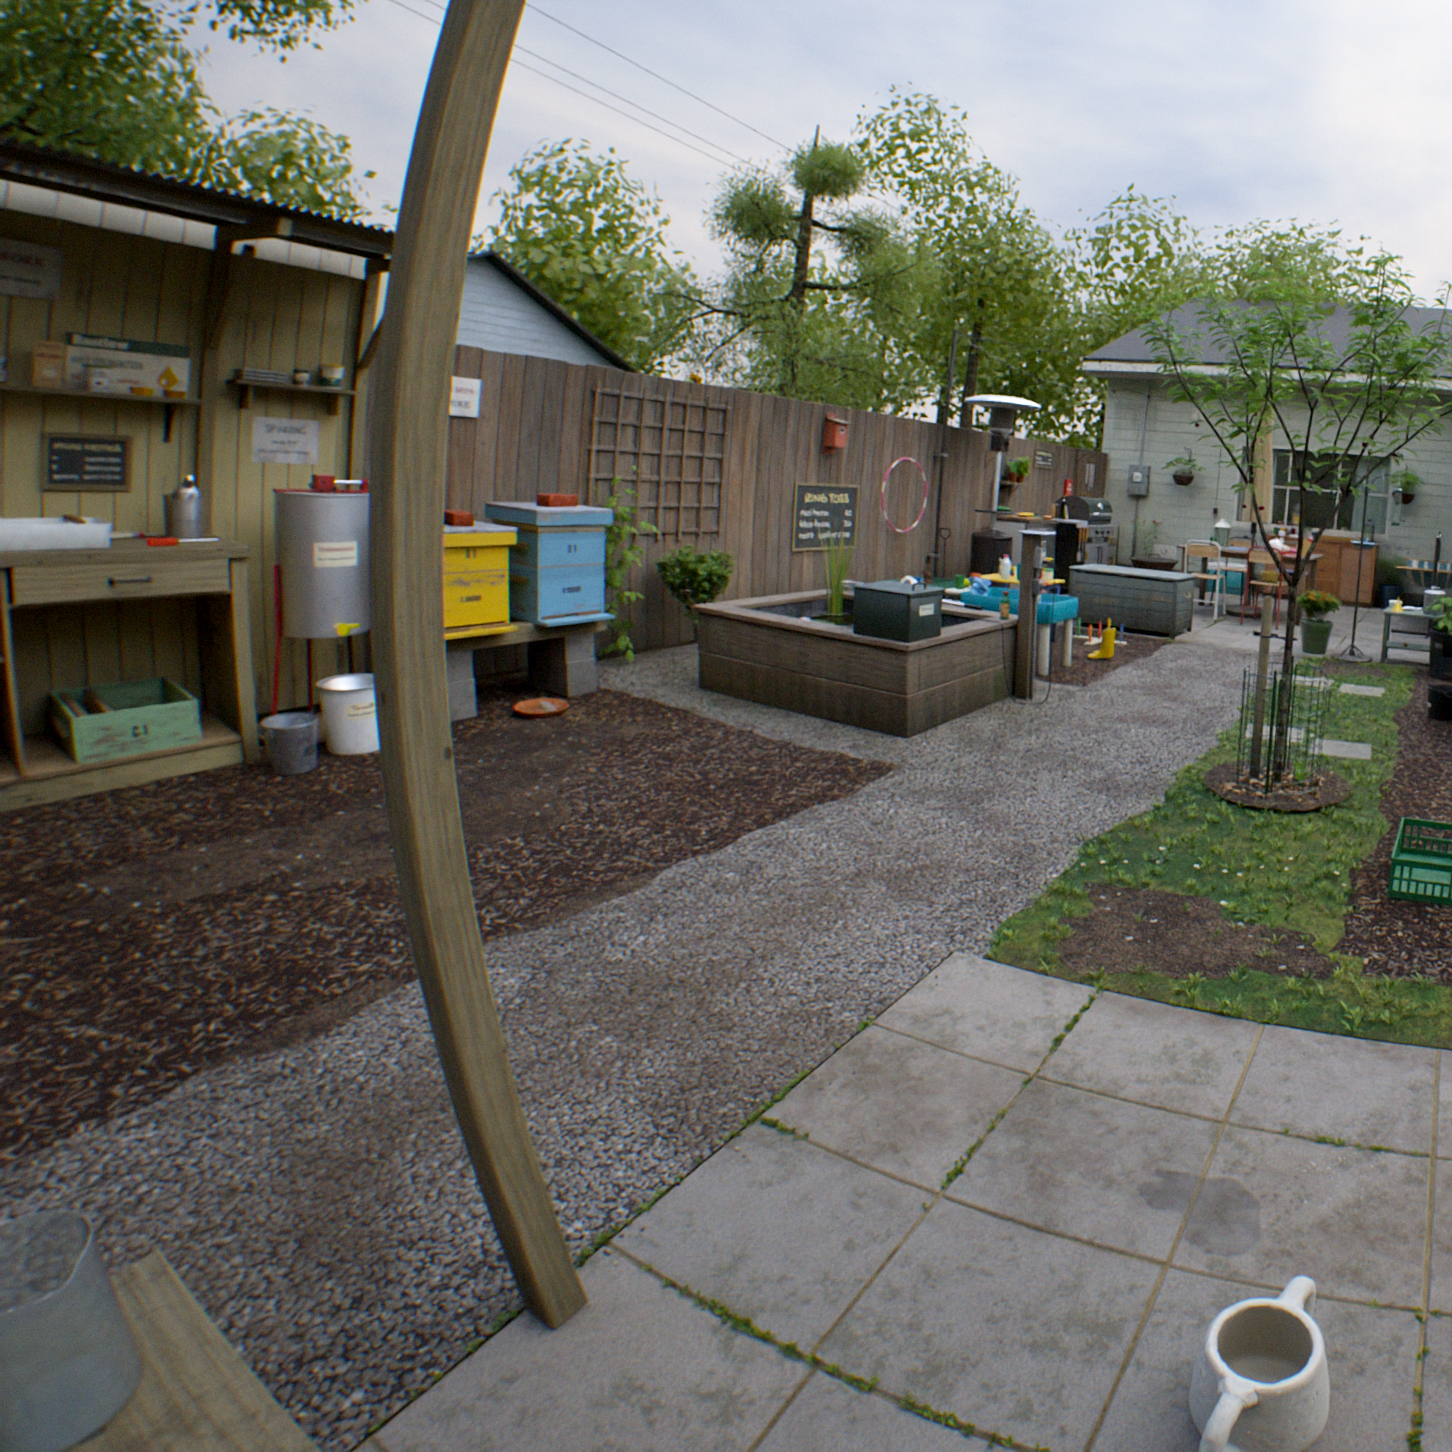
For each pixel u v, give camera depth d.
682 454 4.676
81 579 1.249
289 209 1.687
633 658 4.091
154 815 1.321
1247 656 6.911
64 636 1.371
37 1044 0.607
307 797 1.754
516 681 3.441
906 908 2.207
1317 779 3.784
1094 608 7.490
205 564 1.645
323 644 2.406
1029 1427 0.775
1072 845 2.849
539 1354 0.635
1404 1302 1.077
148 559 1.451
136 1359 0.217
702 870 2.144
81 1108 0.569
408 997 1.182
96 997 0.752
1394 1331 1.015
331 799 1.801
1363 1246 1.202
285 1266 0.560
